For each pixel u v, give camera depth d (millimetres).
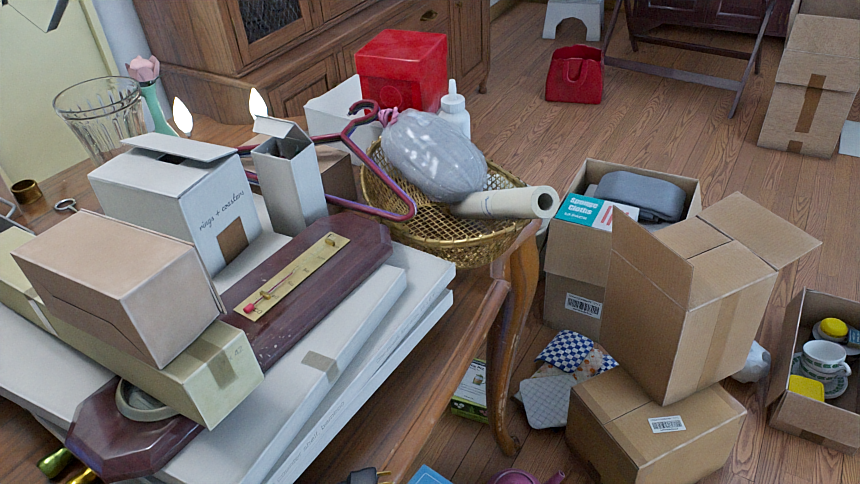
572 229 1599
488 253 874
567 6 3512
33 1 1571
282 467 619
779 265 1247
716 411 1345
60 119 1683
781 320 1825
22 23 1560
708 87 3017
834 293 1894
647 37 3238
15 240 786
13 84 1569
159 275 521
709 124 2740
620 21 3778
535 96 3069
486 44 2960
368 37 2145
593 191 1807
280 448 621
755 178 2395
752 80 3044
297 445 635
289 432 630
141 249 554
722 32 3537
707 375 1360
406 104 1106
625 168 1790
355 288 769
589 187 1825
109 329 551
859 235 2095
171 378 535
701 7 3249
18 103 1587
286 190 848
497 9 3950
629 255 1279
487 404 1404
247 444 606
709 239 1332
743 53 3000
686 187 1735
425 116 1017
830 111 2360
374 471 682
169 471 588
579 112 2908
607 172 1825
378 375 737
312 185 865
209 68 1820
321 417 659
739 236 1326
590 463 1455
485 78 3070
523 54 3485
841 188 2308
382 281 777
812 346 1625
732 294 1210
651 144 2642
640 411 1358
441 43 1113
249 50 1786
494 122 2889
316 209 888
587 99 2949
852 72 2216
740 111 2812
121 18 1824
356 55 1082
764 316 1841
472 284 941
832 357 1609
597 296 1699
